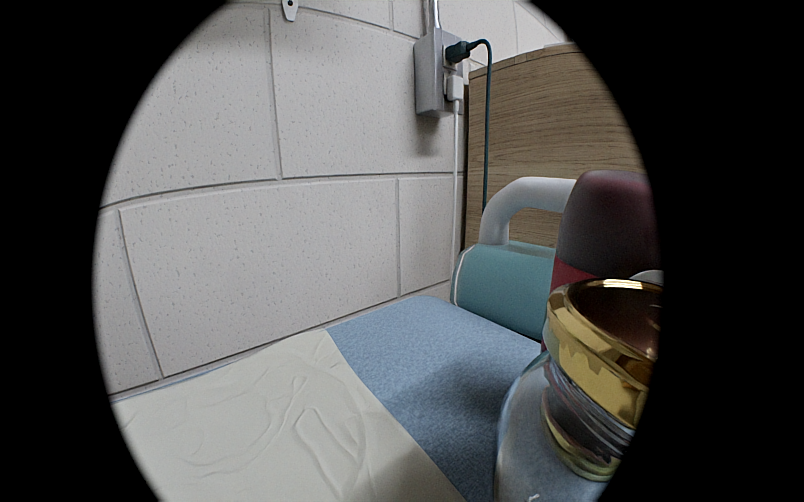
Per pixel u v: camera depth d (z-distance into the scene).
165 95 0.240
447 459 0.132
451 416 0.158
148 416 0.158
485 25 0.480
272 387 0.190
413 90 0.420
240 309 0.344
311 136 0.347
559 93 0.339
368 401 0.173
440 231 0.530
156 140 0.247
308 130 0.343
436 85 0.380
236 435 0.149
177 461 0.129
